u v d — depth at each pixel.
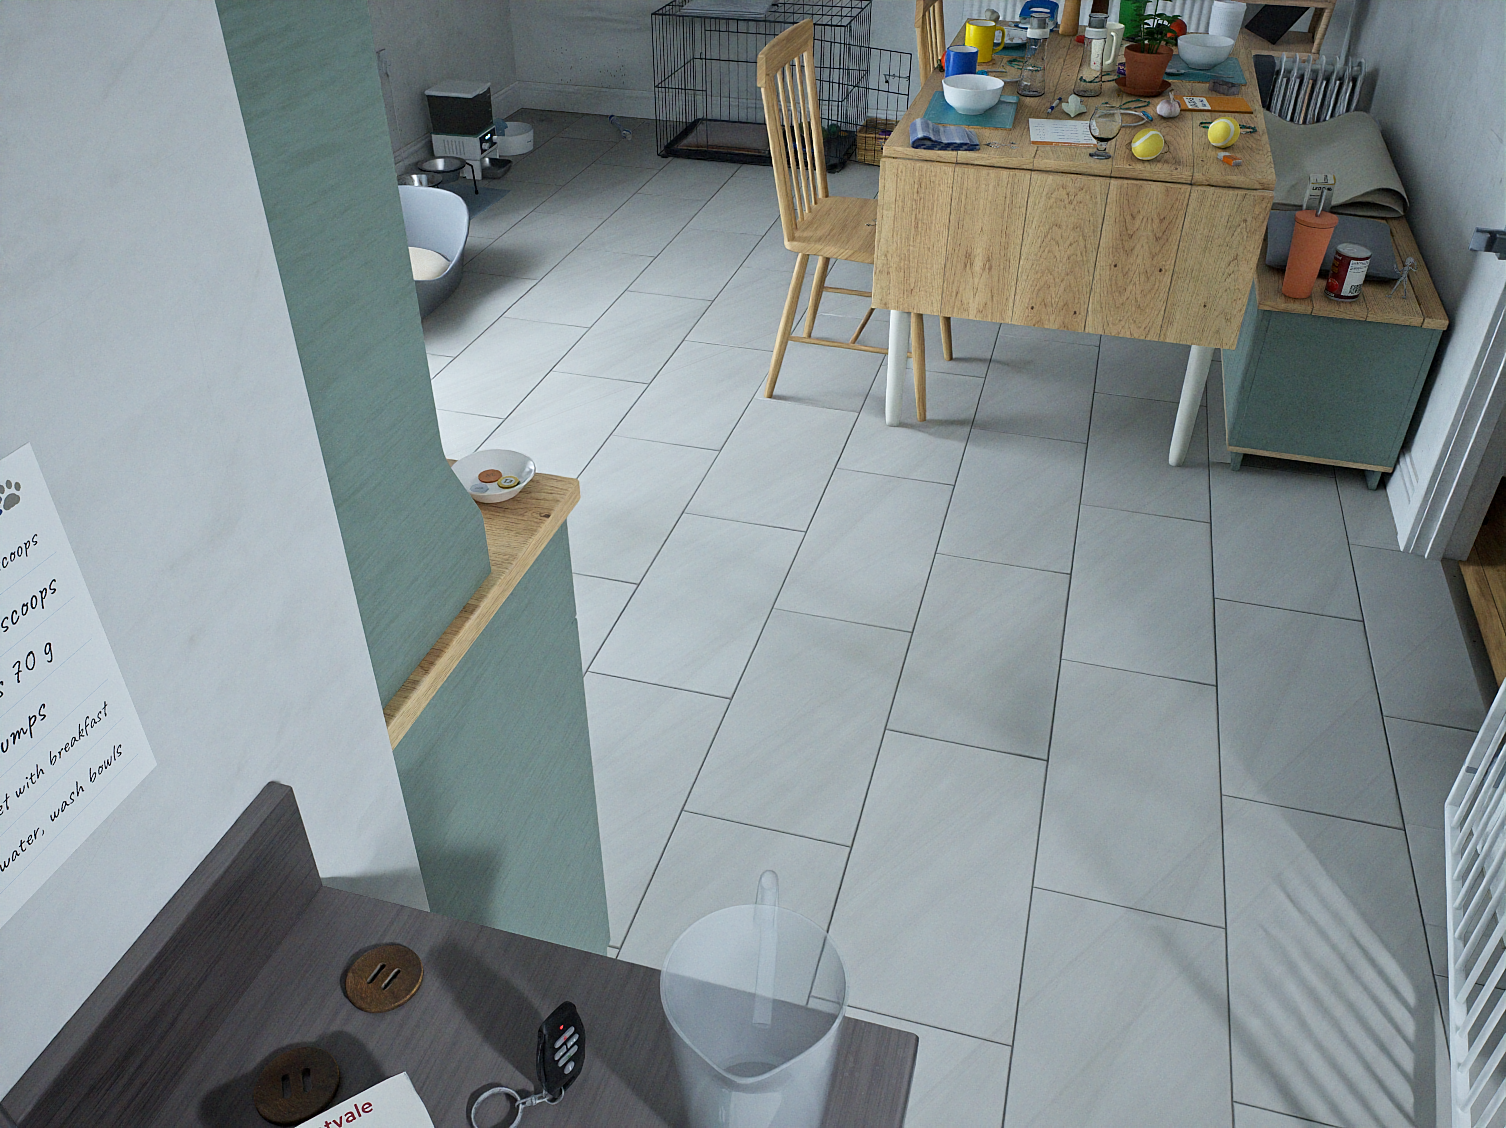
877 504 2.932
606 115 5.619
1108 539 2.812
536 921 1.483
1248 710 2.340
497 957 0.806
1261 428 2.965
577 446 3.156
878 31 5.102
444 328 3.739
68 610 0.607
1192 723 2.310
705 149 5.102
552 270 4.116
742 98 5.417
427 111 4.964
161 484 0.658
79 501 0.604
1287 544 2.797
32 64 0.537
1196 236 2.672
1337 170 3.377
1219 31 3.432
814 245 3.092
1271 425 2.954
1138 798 2.153
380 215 0.916
